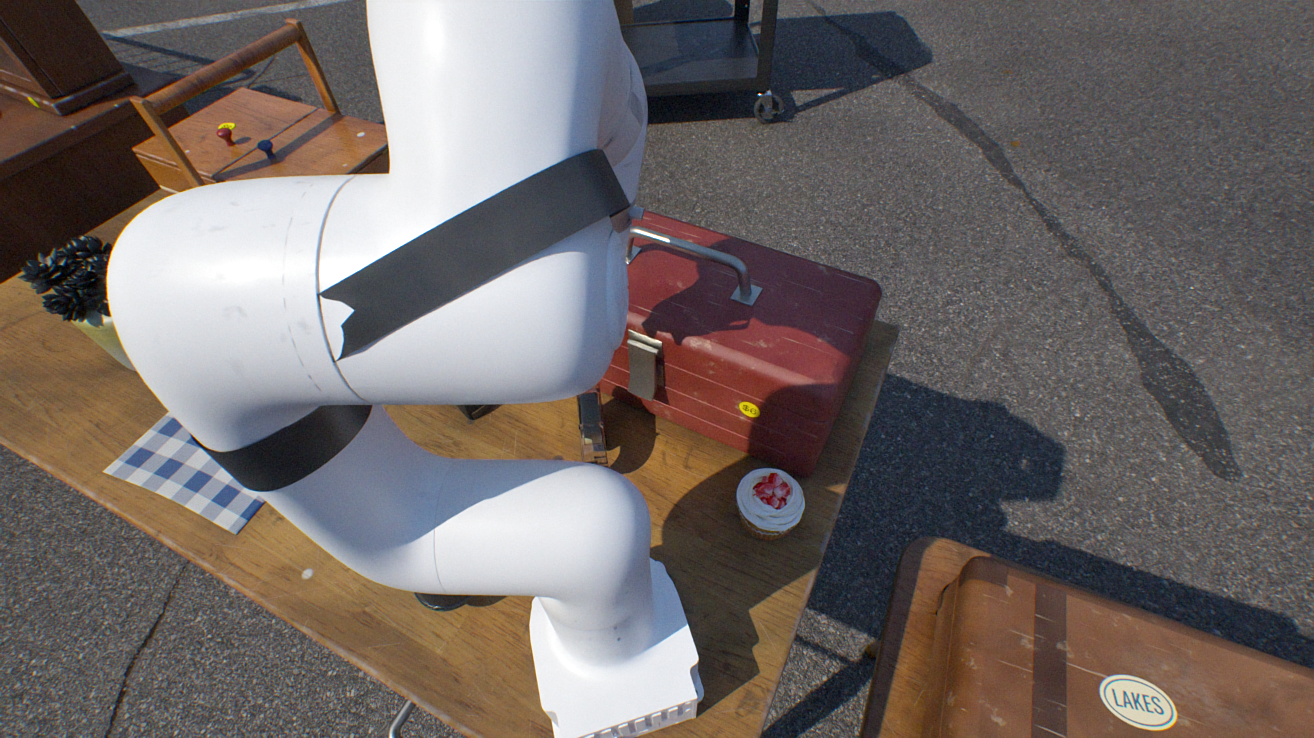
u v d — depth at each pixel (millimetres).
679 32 2647
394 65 175
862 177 2264
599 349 200
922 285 1902
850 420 709
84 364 813
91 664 1298
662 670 481
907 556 912
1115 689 661
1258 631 1246
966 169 2272
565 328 186
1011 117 2482
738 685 540
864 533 1409
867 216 2122
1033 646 692
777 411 601
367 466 304
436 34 169
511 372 193
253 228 186
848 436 696
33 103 1064
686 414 683
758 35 3039
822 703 1195
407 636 578
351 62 3039
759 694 535
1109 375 1658
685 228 703
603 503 346
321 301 183
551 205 178
